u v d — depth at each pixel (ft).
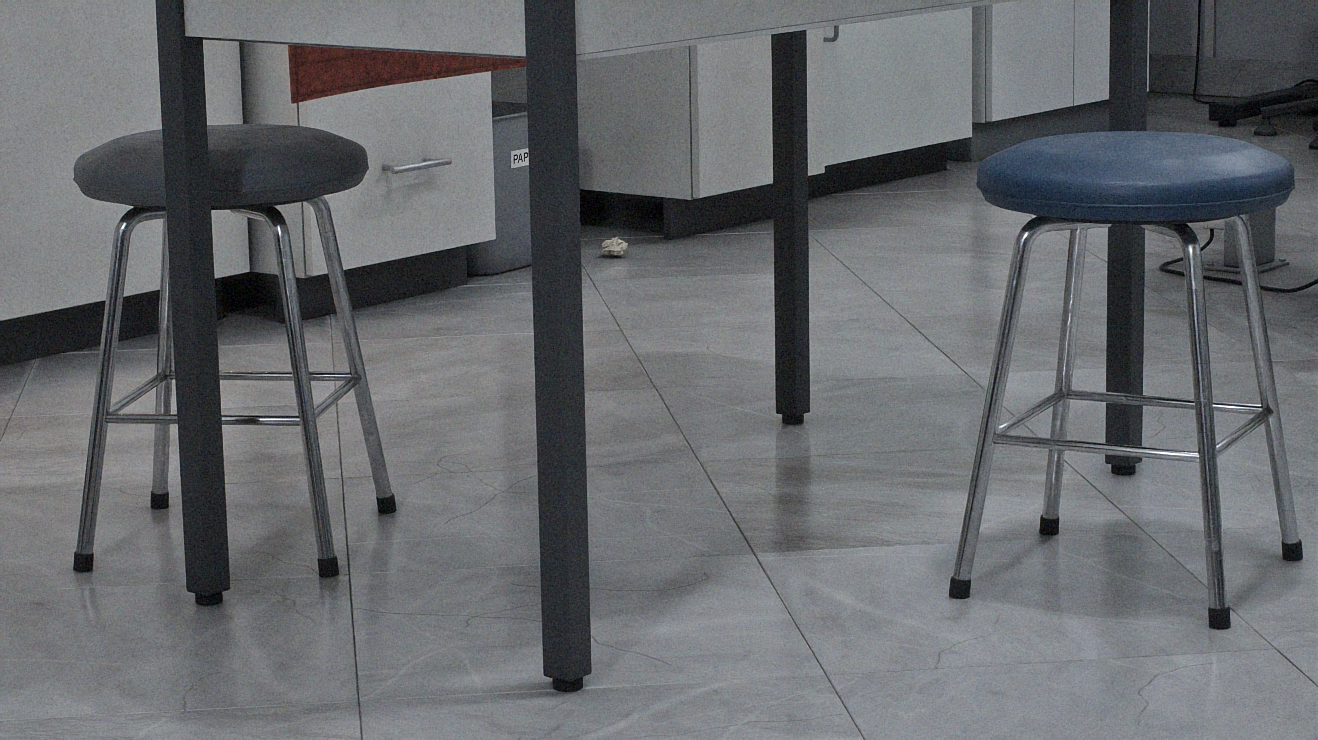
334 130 15.302
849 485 11.798
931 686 9.215
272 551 10.975
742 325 15.206
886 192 19.793
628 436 12.740
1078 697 9.074
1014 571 10.496
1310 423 12.713
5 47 14.062
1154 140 10.142
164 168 9.998
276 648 9.760
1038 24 21.331
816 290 16.169
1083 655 9.495
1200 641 9.617
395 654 9.665
